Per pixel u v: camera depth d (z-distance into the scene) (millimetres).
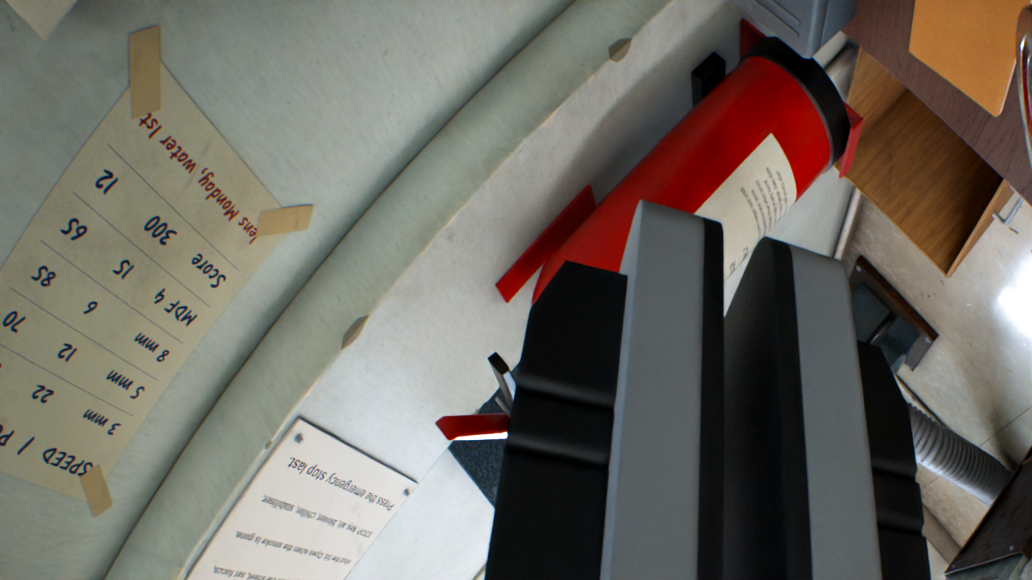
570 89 611
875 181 1479
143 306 439
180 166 399
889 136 1497
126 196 371
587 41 620
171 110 365
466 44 563
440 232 593
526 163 626
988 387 2327
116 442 485
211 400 569
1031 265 1721
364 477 734
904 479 54
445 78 572
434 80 563
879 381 58
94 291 389
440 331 692
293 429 578
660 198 673
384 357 639
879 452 54
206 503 558
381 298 583
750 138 685
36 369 371
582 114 643
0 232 291
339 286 587
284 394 572
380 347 624
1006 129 522
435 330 684
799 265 55
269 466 578
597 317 52
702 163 678
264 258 527
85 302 386
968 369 2359
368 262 589
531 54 620
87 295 384
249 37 384
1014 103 494
